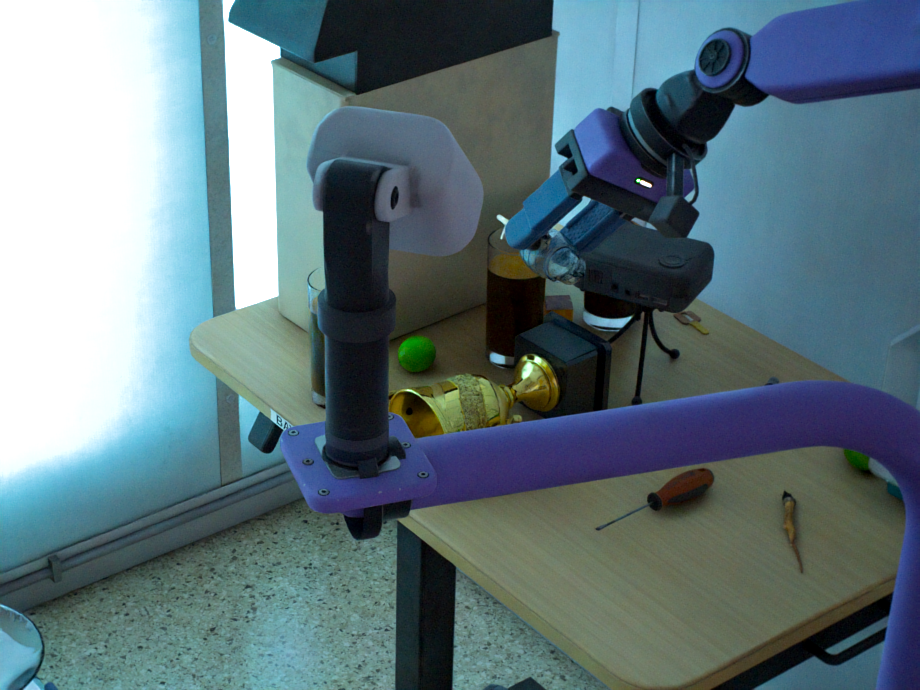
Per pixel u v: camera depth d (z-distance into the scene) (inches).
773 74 51.30
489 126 77.29
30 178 101.42
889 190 78.30
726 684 62.52
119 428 112.63
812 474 69.97
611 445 33.32
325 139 31.15
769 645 61.60
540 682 107.52
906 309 79.48
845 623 65.46
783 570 64.86
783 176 83.23
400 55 72.61
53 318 106.32
